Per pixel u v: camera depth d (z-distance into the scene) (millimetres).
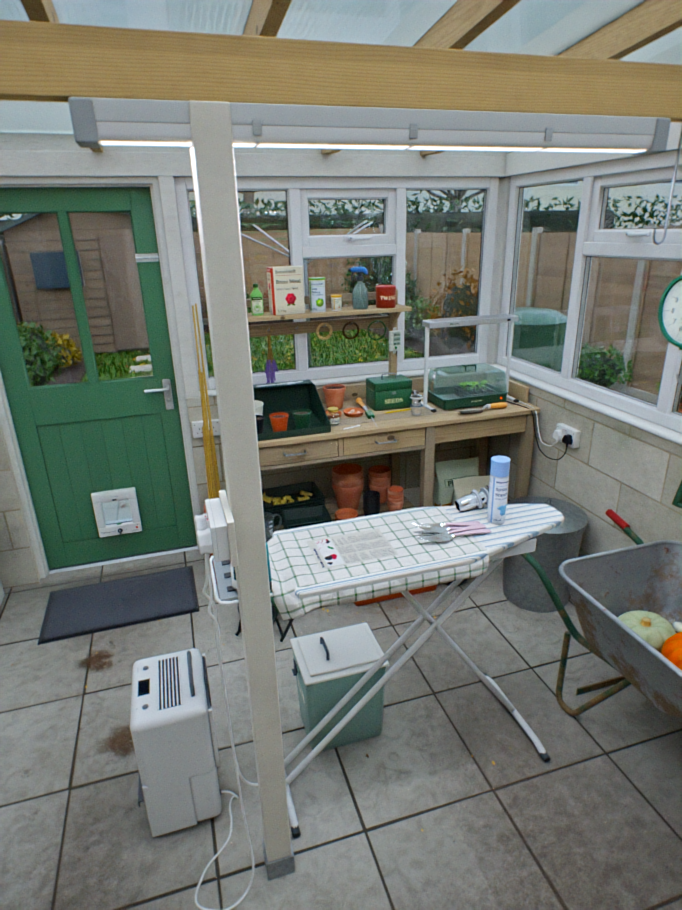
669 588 2238
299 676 2092
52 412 2983
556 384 3032
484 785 1964
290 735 2176
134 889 1679
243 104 1004
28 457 3023
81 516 3222
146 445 3193
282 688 2400
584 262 2740
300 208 2972
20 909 1635
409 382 3081
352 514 3119
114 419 3095
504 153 3154
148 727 1654
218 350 1131
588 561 2150
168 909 1626
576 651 2569
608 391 2698
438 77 1088
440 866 1719
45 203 2664
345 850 1769
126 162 2639
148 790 1730
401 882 1680
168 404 3140
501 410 3048
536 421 3166
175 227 2790
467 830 1819
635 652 1796
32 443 3006
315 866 1727
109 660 2583
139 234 2821
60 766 2074
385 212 3122
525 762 2044
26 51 897
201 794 1797
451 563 1649
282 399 3067
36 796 1966
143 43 937
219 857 1760
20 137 2500
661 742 2110
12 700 2373
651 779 1971
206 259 1068
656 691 1782
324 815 1877
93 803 1936
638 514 2535
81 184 2651
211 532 1219
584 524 2692
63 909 1630
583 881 1671
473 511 1938
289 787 1974
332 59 1025
